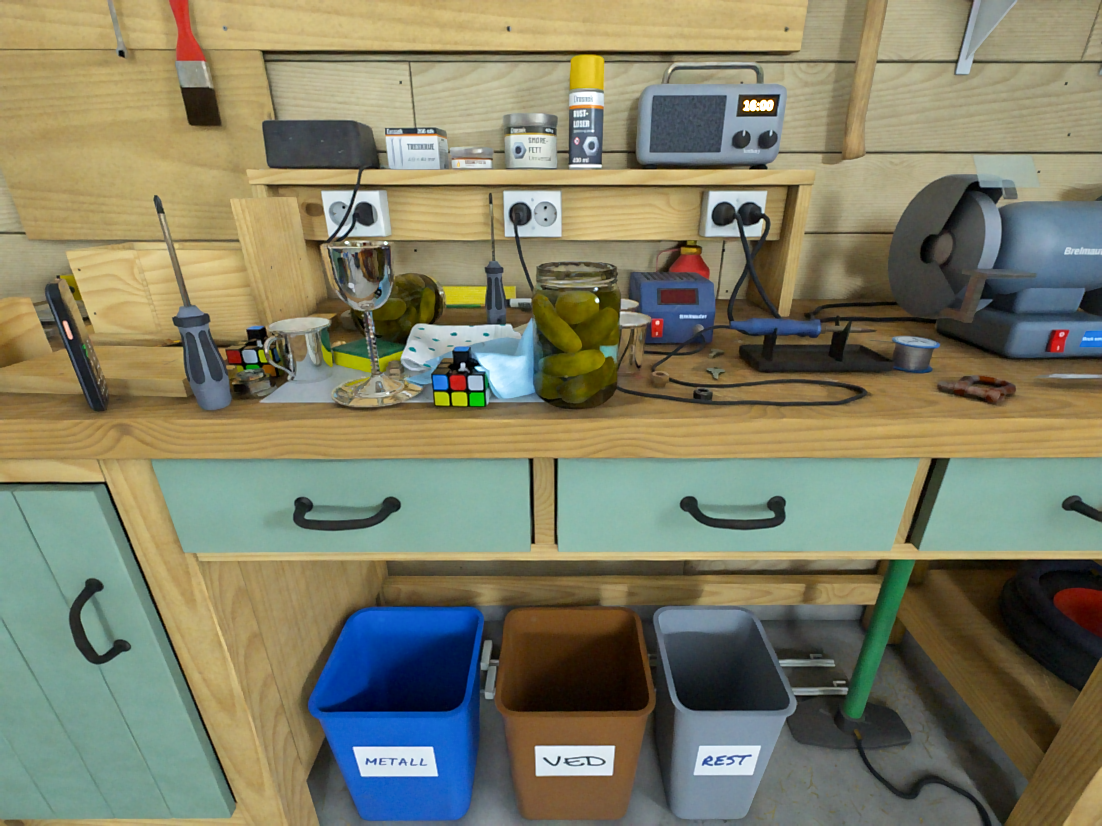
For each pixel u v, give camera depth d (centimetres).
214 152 94.2
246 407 54.2
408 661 108.4
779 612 142.9
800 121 95.2
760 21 86.7
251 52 88.1
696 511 56.1
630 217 89.9
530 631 105.8
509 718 84.7
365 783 92.4
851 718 111.6
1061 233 65.4
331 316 84.0
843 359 67.3
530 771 90.9
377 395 55.5
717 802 95.6
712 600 132.8
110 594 63.1
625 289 107.3
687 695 112.1
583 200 88.8
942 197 69.1
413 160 87.0
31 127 92.4
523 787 93.3
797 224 86.5
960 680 109.3
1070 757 84.6
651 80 92.5
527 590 131.2
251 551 60.8
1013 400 56.1
